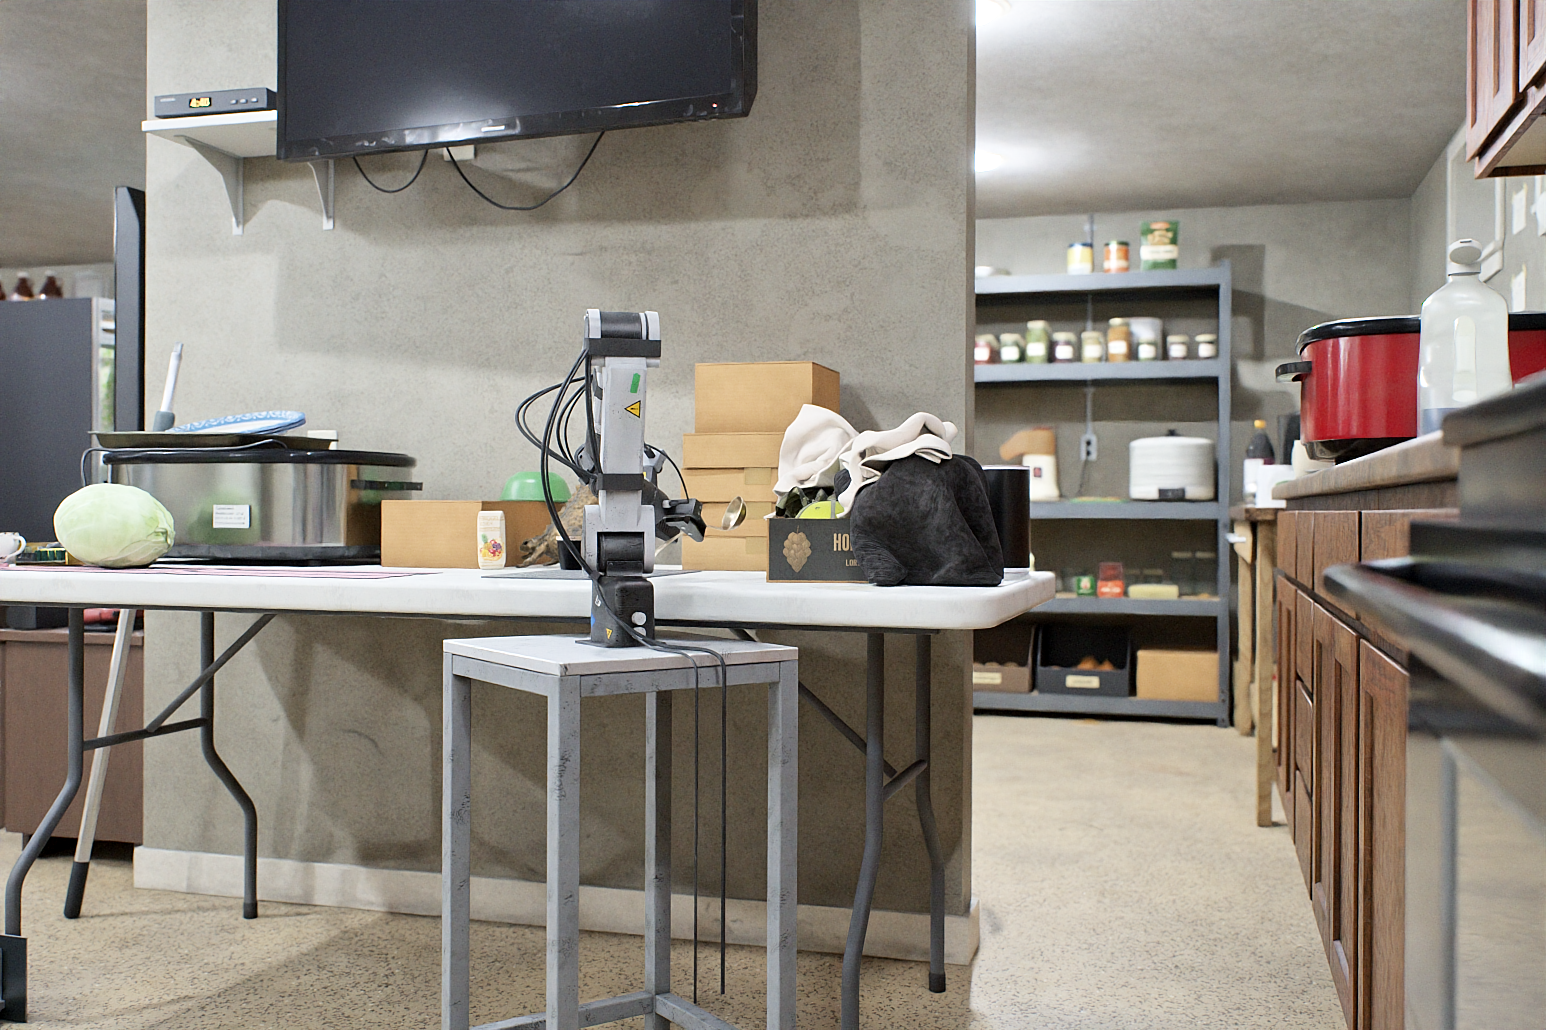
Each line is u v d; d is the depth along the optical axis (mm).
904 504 2061
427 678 3025
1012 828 3869
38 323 5048
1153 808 4140
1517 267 3952
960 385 2715
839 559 2128
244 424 3018
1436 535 915
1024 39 3970
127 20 3855
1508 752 702
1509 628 449
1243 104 4591
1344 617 2280
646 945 2145
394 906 3030
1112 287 6112
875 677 2092
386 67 2697
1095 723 5754
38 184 5828
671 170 2875
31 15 3820
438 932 2893
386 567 2602
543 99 2574
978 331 6427
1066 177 5608
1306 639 2778
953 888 2718
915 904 2738
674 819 2872
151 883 3198
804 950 2788
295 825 3113
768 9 2819
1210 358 5744
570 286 2935
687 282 2865
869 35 2763
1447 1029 880
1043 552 6348
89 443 4987
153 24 3214
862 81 2767
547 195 2949
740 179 2835
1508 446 866
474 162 2995
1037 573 2500
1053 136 4995
